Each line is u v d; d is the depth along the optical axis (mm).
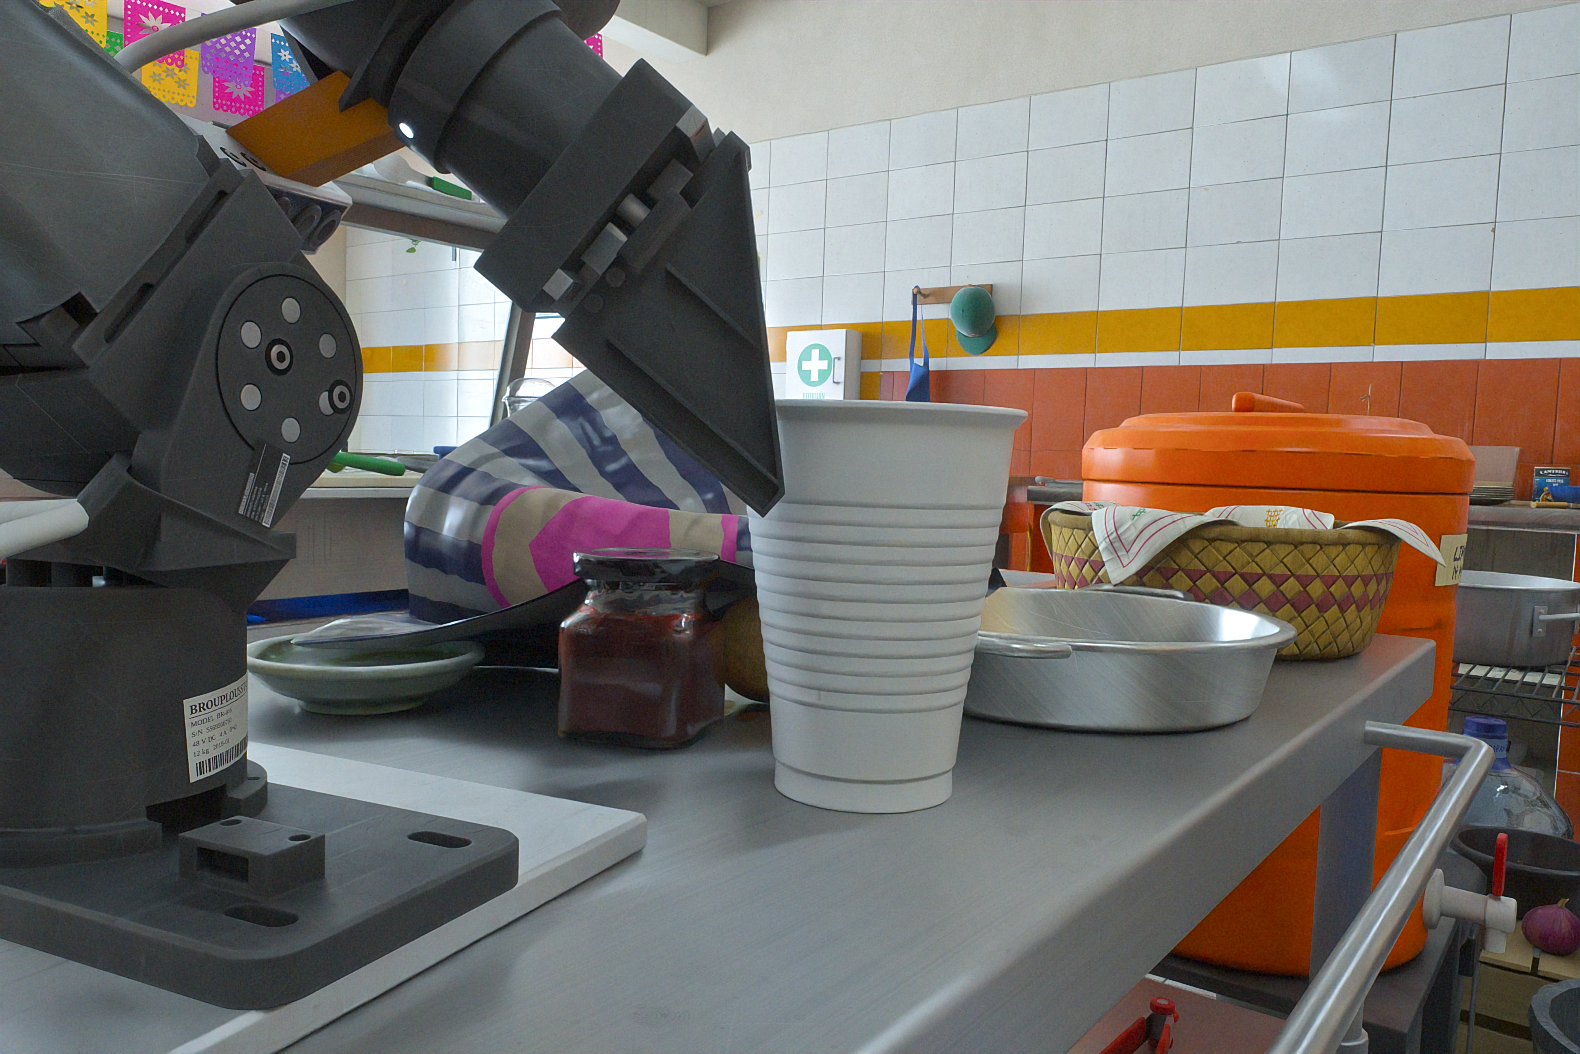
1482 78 3471
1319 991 277
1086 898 292
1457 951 1127
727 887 287
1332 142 3724
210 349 240
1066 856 318
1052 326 4318
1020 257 4384
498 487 546
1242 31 3882
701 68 5294
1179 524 645
